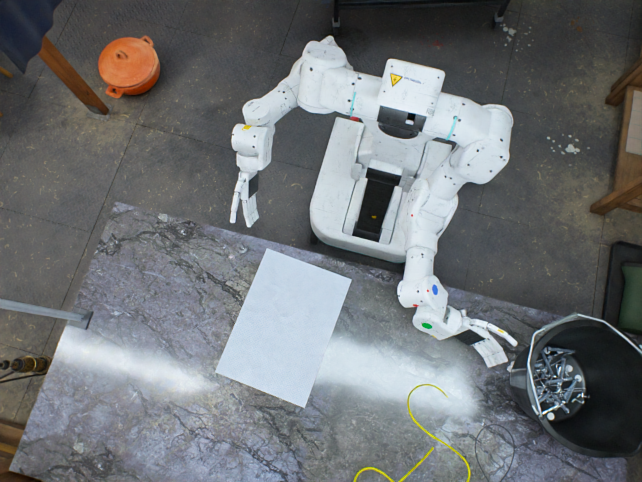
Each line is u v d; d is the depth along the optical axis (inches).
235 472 53.82
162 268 59.83
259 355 57.08
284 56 99.48
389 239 74.11
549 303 86.23
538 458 54.13
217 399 55.82
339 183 76.32
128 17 102.01
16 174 92.84
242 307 58.55
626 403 48.94
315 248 88.93
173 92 97.37
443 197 51.96
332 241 76.73
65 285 87.25
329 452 54.33
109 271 59.74
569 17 101.78
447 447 54.44
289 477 53.68
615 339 48.21
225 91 97.40
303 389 56.08
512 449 54.37
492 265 88.04
